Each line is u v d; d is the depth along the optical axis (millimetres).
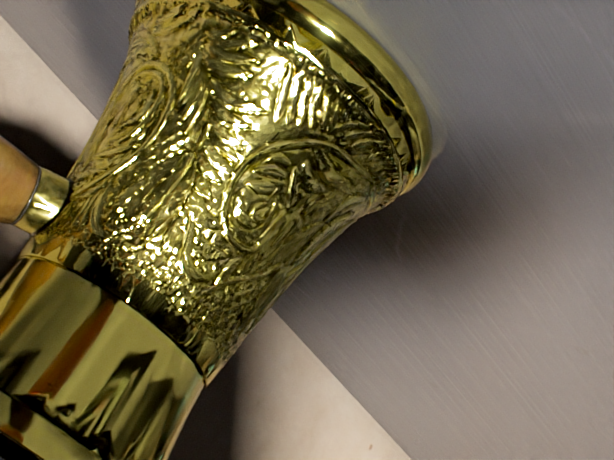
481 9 249
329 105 277
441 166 310
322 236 291
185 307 267
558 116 265
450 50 266
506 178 297
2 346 256
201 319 270
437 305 382
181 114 275
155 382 264
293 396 494
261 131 274
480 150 293
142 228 267
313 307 443
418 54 274
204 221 269
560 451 427
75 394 253
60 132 410
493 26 251
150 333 264
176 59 280
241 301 277
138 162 273
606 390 366
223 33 277
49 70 405
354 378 483
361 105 278
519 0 240
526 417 418
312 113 276
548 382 384
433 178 317
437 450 501
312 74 275
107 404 256
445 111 288
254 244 275
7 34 394
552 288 331
